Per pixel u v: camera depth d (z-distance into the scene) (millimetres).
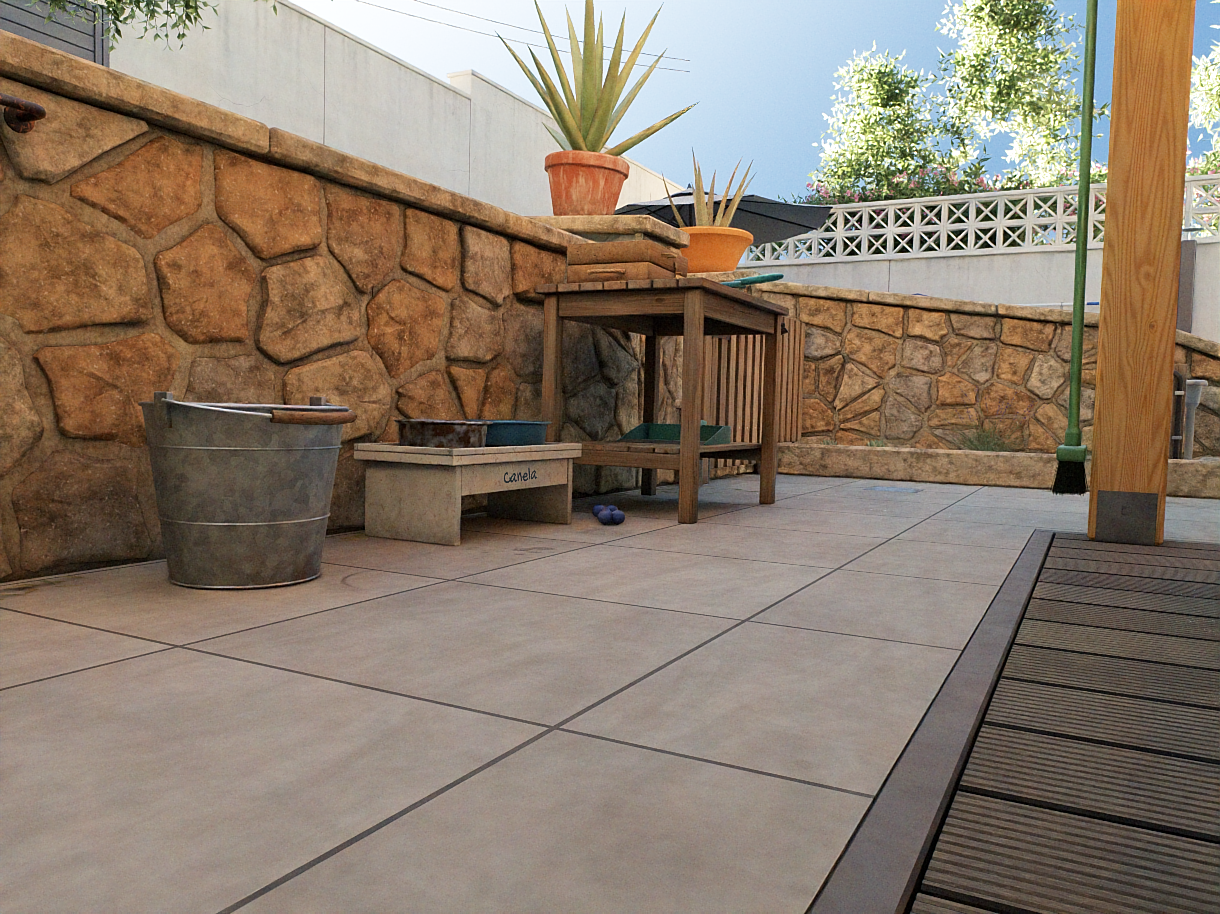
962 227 10533
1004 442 3720
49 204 1264
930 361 4019
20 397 1238
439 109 9844
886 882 504
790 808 595
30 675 835
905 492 3115
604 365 2682
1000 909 485
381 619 1087
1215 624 1180
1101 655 1013
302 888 482
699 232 4428
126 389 1378
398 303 1892
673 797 608
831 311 4215
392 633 1022
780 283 4301
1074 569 1590
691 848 537
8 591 1187
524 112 11260
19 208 1231
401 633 1023
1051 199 10103
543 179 11710
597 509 2131
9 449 1233
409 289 1922
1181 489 3210
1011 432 3880
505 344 2254
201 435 1187
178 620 1056
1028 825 583
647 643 1007
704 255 4493
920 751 703
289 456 1230
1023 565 1616
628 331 2605
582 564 1507
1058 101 11247
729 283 2517
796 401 4155
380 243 1831
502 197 10941
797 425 4195
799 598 1275
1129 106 1909
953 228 10579
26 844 521
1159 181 1889
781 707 800
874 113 12781
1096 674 932
